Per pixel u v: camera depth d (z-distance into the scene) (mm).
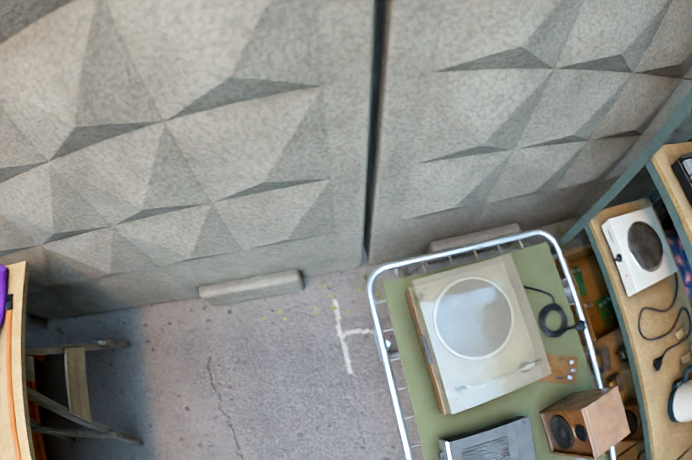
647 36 574
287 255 1262
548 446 854
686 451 653
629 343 861
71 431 987
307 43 545
